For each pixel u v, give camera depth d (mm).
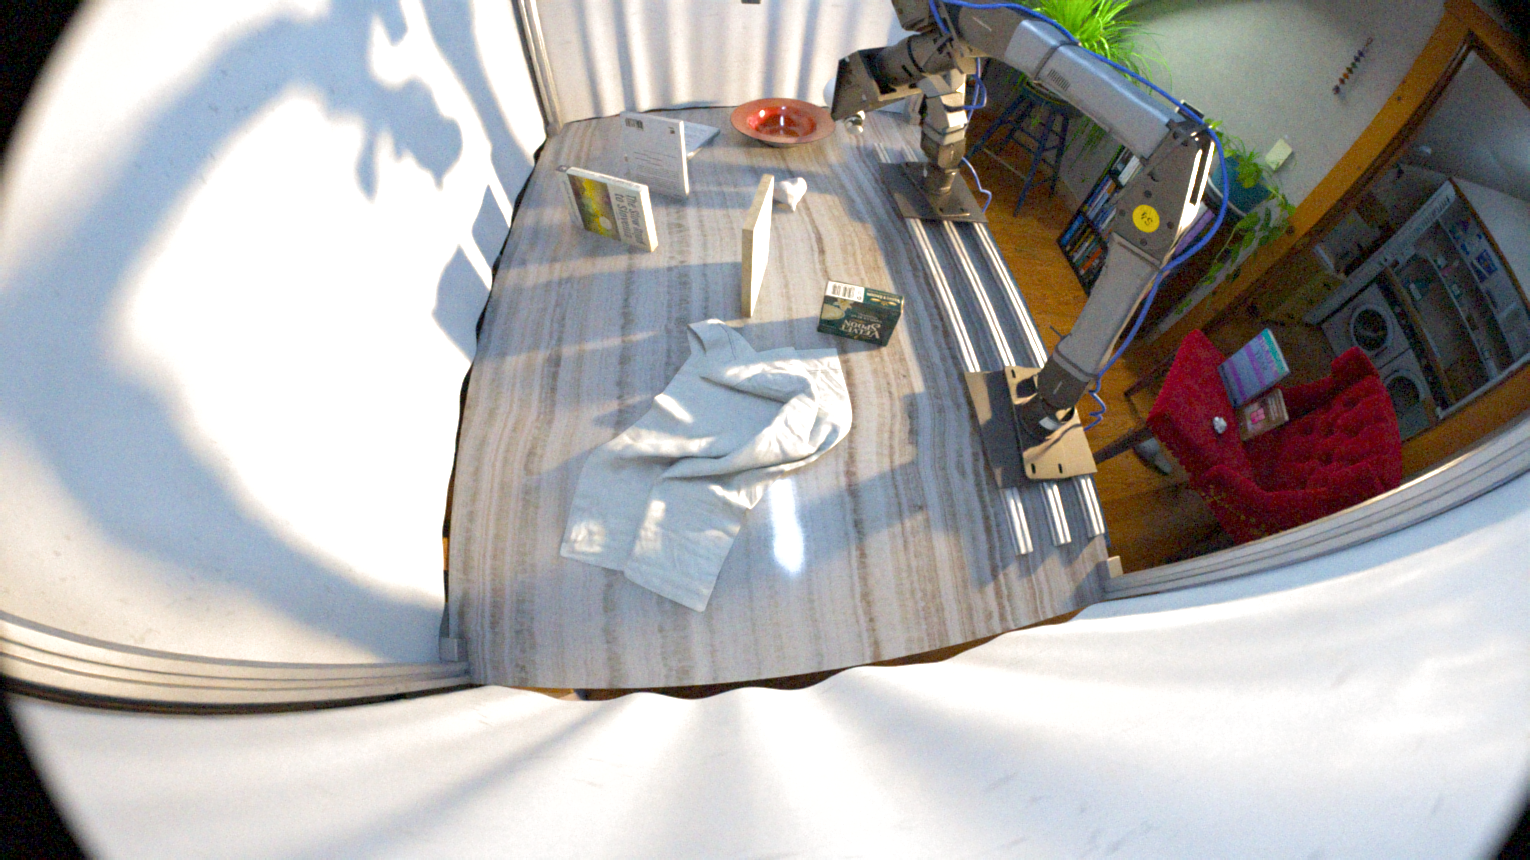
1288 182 858
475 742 243
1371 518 187
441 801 131
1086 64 272
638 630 504
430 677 377
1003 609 549
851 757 226
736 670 496
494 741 255
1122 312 402
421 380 500
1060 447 615
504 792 149
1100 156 1776
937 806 141
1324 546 233
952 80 569
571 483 571
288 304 256
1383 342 1600
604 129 913
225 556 171
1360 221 1504
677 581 526
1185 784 77
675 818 154
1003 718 203
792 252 768
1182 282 1348
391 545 404
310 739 134
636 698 435
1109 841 75
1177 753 97
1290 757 57
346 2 196
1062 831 91
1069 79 293
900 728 253
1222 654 184
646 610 516
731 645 508
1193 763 85
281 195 224
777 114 926
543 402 614
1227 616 229
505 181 736
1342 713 60
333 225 305
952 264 795
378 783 129
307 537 275
